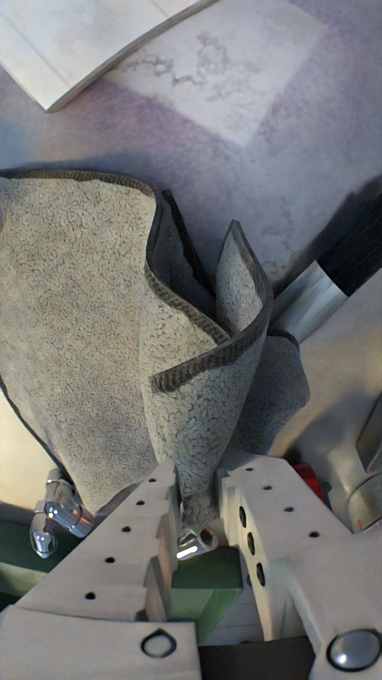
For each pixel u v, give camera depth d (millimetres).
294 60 120
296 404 133
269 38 115
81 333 166
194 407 85
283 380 139
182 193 149
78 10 95
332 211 154
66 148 136
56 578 57
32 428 206
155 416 119
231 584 253
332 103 129
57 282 152
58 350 168
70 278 152
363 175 145
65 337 165
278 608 51
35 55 103
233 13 109
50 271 150
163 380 85
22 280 152
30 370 180
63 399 177
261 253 163
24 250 146
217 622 299
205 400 86
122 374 179
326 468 239
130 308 163
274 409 129
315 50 117
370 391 206
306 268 167
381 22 107
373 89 125
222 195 150
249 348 90
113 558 63
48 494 210
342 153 140
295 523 68
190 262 159
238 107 131
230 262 123
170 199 142
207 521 96
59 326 163
